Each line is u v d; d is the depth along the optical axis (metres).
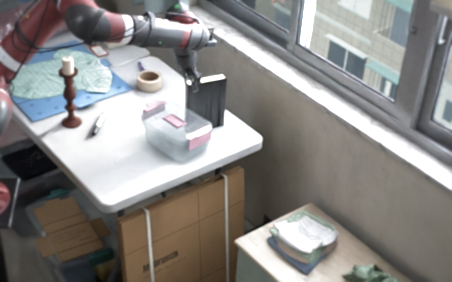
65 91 2.898
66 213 3.315
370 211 2.913
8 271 3.379
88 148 2.872
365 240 2.991
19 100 3.092
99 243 3.176
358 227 2.999
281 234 2.847
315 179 3.115
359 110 2.866
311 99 2.928
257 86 3.222
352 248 2.916
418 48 2.564
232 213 3.159
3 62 2.456
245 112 3.352
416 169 2.612
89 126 2.985
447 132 2.634
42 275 3.370
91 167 2.782
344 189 2.992
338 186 3.015
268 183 3.390
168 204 2.914
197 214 3.033
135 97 3.163
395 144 2.704
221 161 2.876
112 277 2.993
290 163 3.214
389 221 2.847
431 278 2.769
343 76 2.907
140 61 3.396
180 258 3.074
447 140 2.646
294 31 3.044
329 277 2.790
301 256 2.806
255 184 3.474
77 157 2.825
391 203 2.807
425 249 2.745
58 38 3.524
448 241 2.643
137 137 2.942
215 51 3.382
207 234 3.116
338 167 2.977
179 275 3.111
